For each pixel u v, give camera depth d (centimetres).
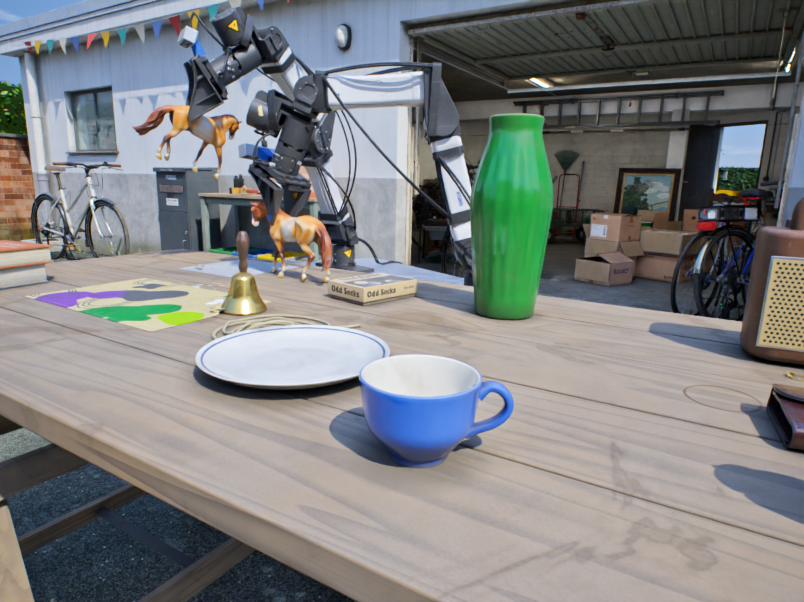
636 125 747.7
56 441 44.4
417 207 694.3
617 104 768.2
